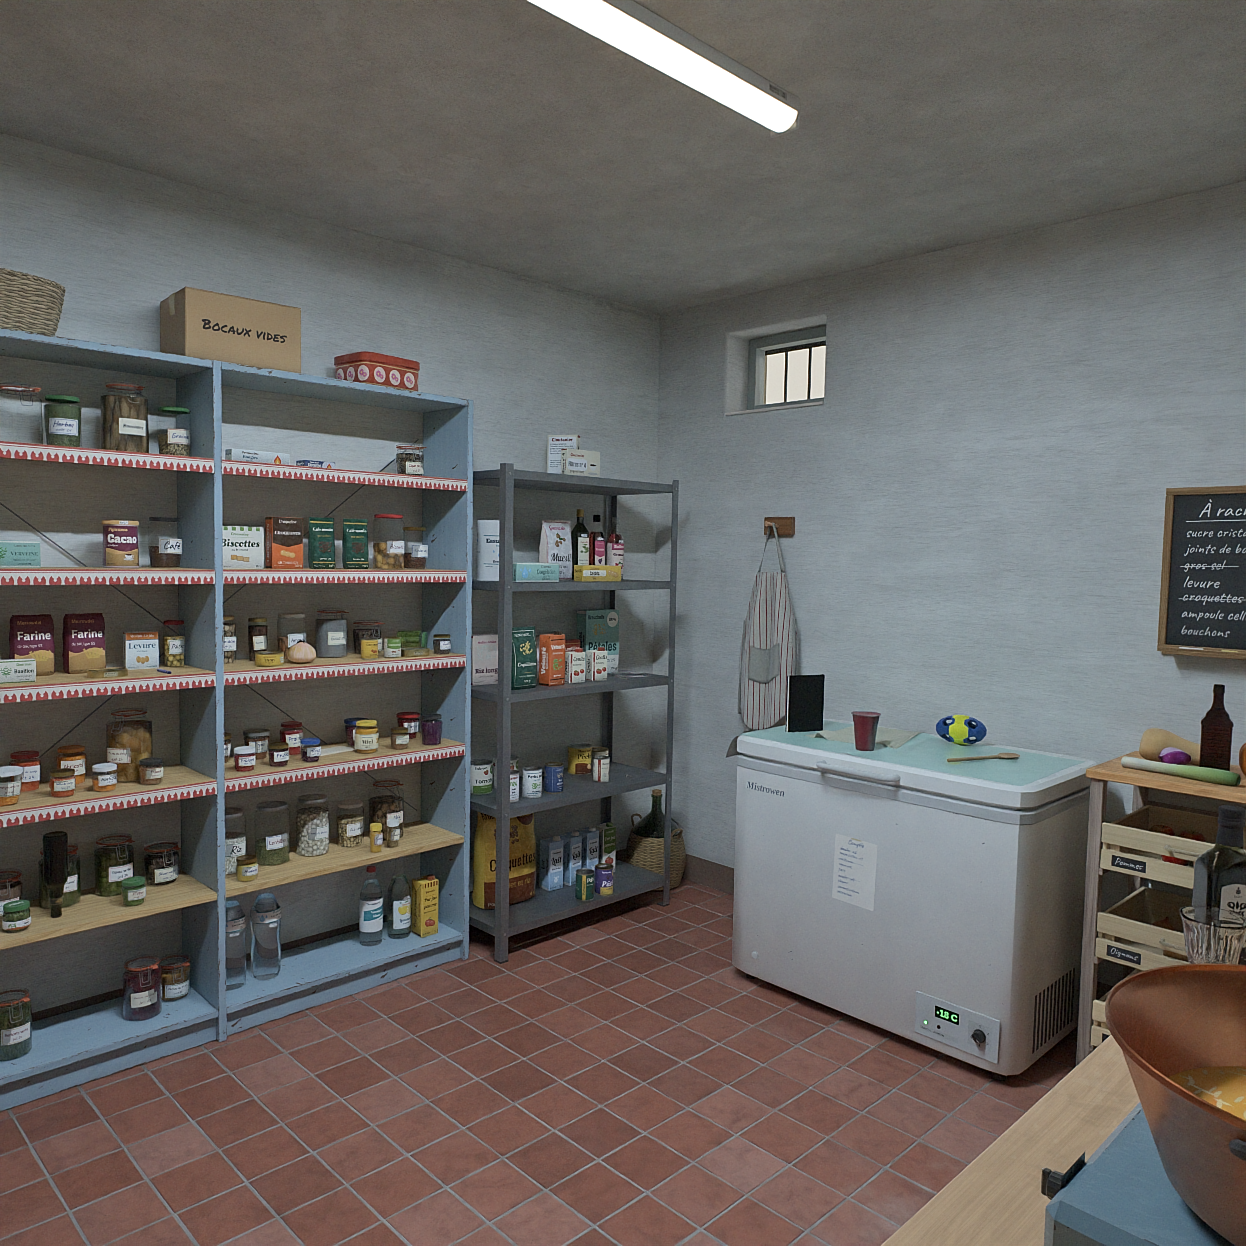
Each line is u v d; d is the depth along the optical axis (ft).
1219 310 9.396
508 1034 9.827
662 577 14.801
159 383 9.722
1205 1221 2.575
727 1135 8.173
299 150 8.919
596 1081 8.979
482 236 11.240
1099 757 10.326
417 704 12.070
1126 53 6.957
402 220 10.749
